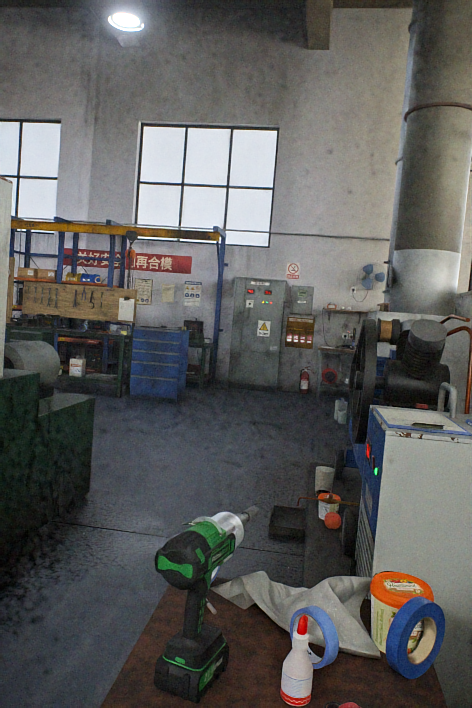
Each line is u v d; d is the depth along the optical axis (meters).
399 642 0.916
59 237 9.226
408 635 0.929
